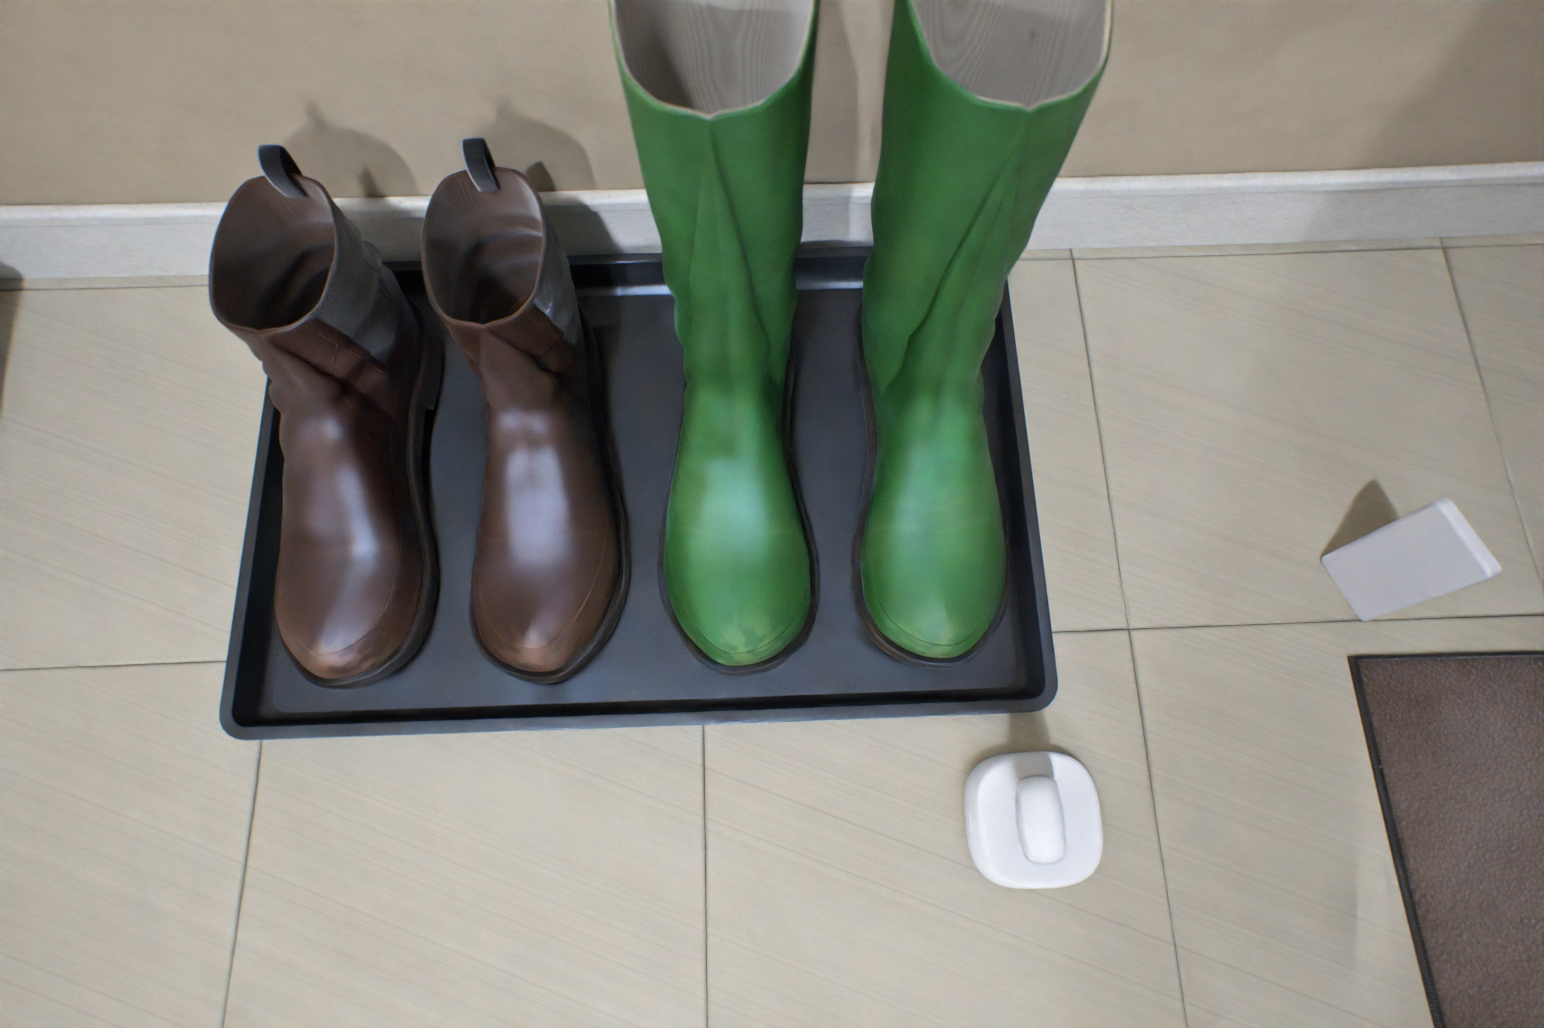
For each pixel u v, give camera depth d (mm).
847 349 746
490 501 635
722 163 408
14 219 690
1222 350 750
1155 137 664
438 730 629
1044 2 454
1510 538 703
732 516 637
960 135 404
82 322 756
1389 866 633
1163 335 754
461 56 574
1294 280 770
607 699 663
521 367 582
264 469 686
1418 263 775
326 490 631
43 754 654
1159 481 716
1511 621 684
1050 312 760
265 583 675
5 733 658
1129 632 682
